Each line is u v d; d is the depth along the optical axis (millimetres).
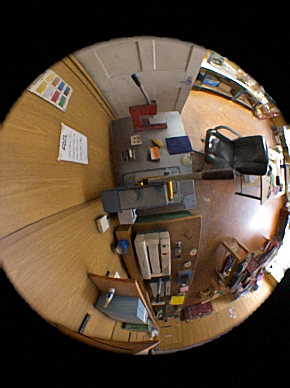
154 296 787
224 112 1242
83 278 286
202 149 1467
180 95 700
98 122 596
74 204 371
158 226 775
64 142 296
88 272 334
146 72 379
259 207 1475
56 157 268
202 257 1771
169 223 765
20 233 97
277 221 1394
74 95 260
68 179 344
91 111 474
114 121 766
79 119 372
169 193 595
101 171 661
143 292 815
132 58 203
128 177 797
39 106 100
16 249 66
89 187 504
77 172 406
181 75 385
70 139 331
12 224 78
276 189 665
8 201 74
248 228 1585
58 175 285
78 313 128
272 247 1087
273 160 582
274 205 1366
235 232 1630
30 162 151
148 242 651
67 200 330
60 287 152
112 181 852
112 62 211
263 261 965
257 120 1022
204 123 1373
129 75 398
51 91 104
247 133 1237
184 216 850
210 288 1916
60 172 296
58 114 217
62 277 187
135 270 752
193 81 434
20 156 106
